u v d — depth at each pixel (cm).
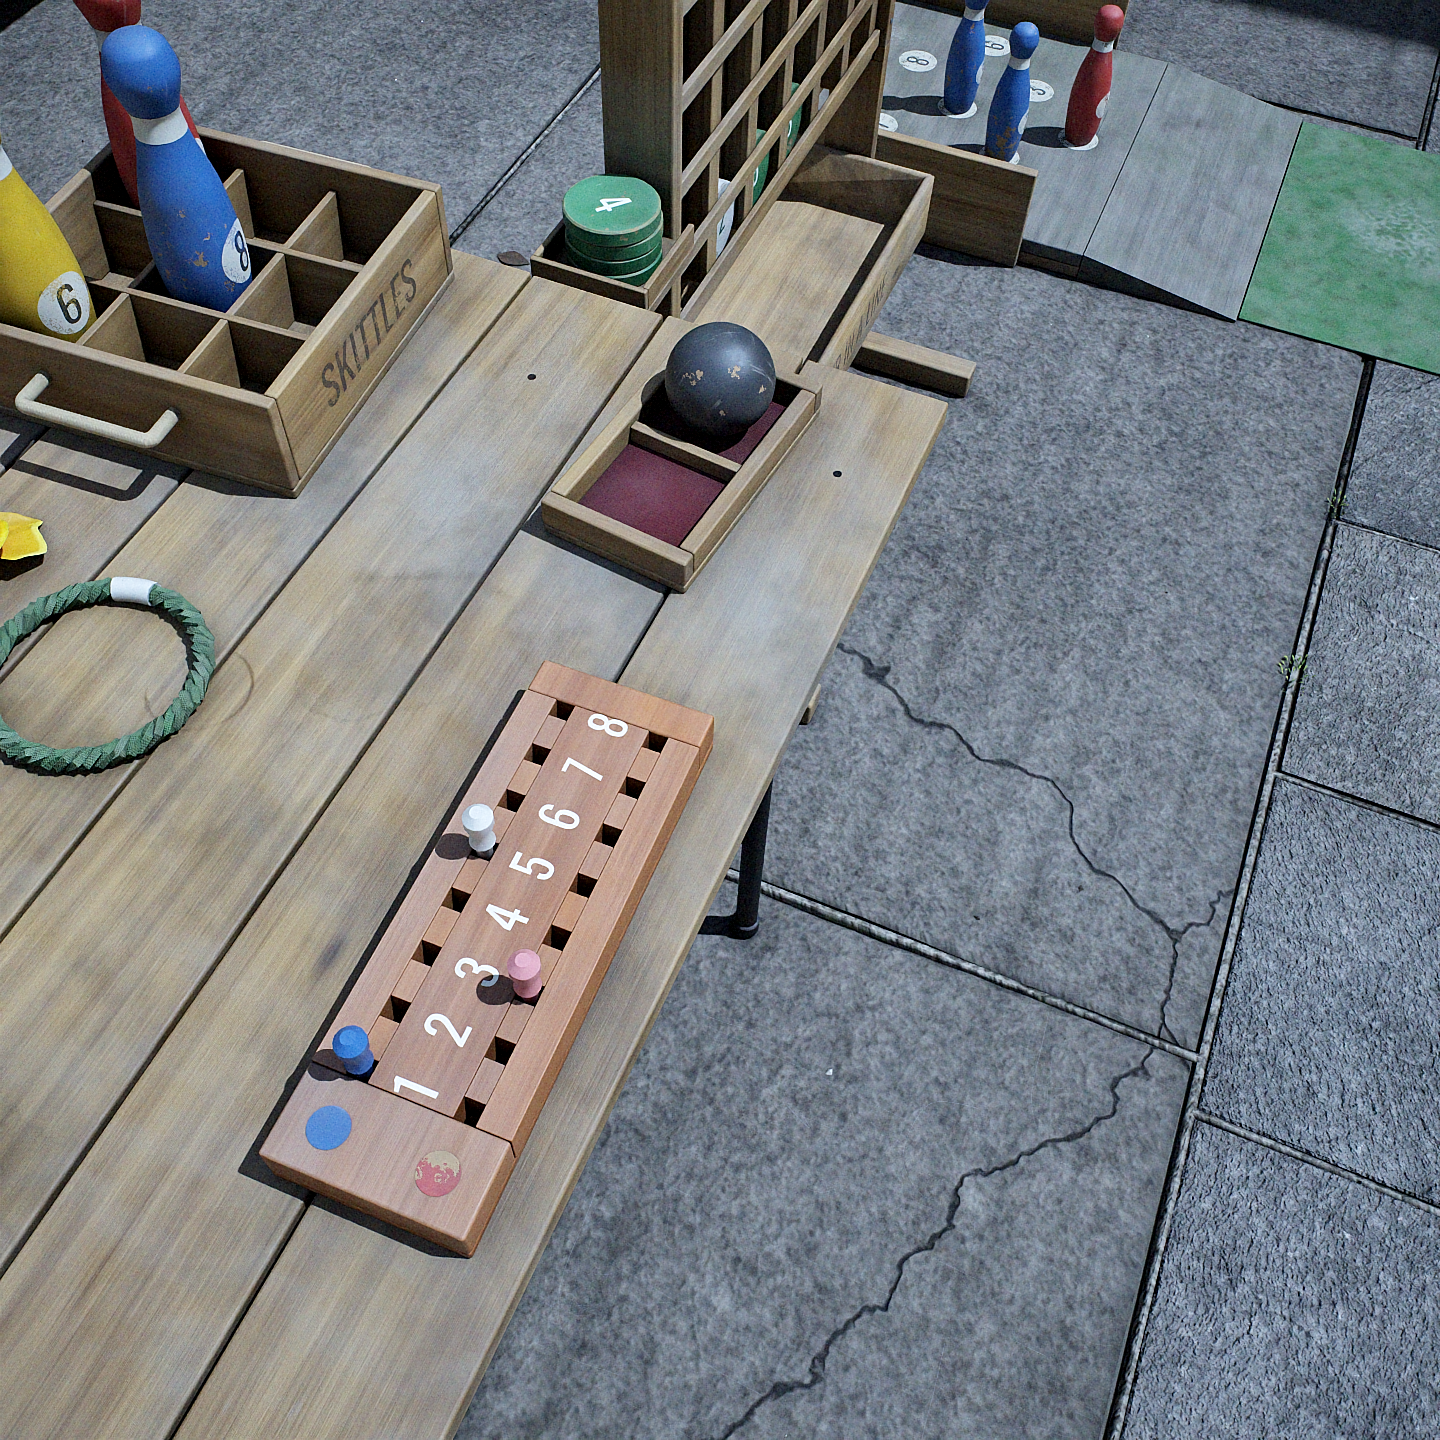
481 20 270.5
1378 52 271.8
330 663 89.6
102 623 91.0
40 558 94.0
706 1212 143.2
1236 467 206.2
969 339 221.0
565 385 104.9
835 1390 133.9
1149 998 157.8
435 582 93.6
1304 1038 155.5
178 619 90.2
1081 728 178.8
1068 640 186.9
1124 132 246.3
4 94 252.4
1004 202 222.8
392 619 91.8
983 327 222.8
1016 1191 145.1
